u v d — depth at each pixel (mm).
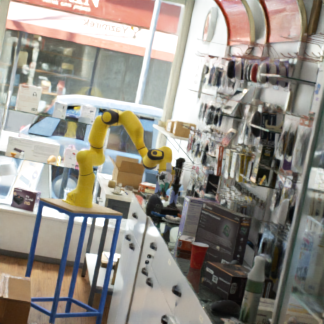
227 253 4361
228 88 6250
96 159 6469
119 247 8498
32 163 9870
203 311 3584
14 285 5688
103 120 6344
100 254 6981
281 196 4047
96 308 7223
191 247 4722
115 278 7158
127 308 5757
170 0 8871
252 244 4748
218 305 3539
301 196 2626
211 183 5269
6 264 8084
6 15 8577
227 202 5145
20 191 8461
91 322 6804
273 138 4650
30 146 8501
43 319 6633
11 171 8494
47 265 8363
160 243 5014
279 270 3804
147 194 6392
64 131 12039
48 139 11962
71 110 12115
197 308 3720
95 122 6432
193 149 6077
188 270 4278
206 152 5761
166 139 8867
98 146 6462
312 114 4130
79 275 8224
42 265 8323
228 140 5494
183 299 4048
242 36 5996
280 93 4850
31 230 8387
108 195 6920
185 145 7712
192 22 8639
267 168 3992
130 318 5630
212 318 3491
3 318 5371
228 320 3442
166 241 4957
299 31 4619
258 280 3269
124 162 7442
